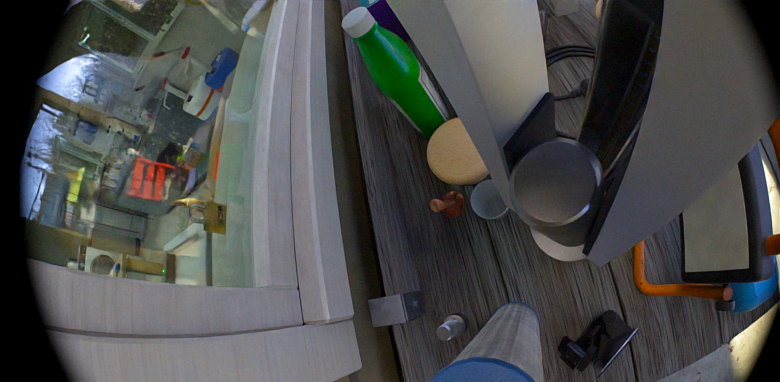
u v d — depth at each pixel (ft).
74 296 0.261
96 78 4.629
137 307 0.396
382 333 1.174
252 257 0.857
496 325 0.634
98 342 0.254
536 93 0.172
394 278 1.072
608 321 0.756
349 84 1.954
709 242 0.483
